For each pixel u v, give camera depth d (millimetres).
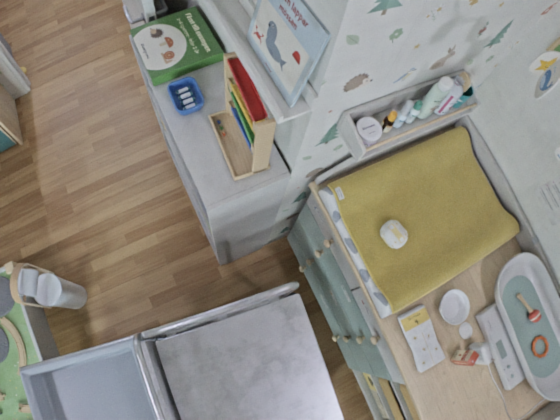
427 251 1243
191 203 2288
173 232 2244
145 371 1012
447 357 1191
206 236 2237
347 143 993
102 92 2500
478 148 1329
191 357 1184
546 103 953
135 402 1149
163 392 1097
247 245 1944
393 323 1227
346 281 1449
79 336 2093
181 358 1184
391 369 1318
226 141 1226
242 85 974
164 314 2126
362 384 1901
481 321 1188
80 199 2303
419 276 1189
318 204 1404
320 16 638
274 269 2185
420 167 1297
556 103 919
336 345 2071
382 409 1804
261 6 781
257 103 968
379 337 1315
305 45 704
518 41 943
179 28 1305
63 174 2348
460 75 908
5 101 2293
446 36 759
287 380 1162
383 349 1328
